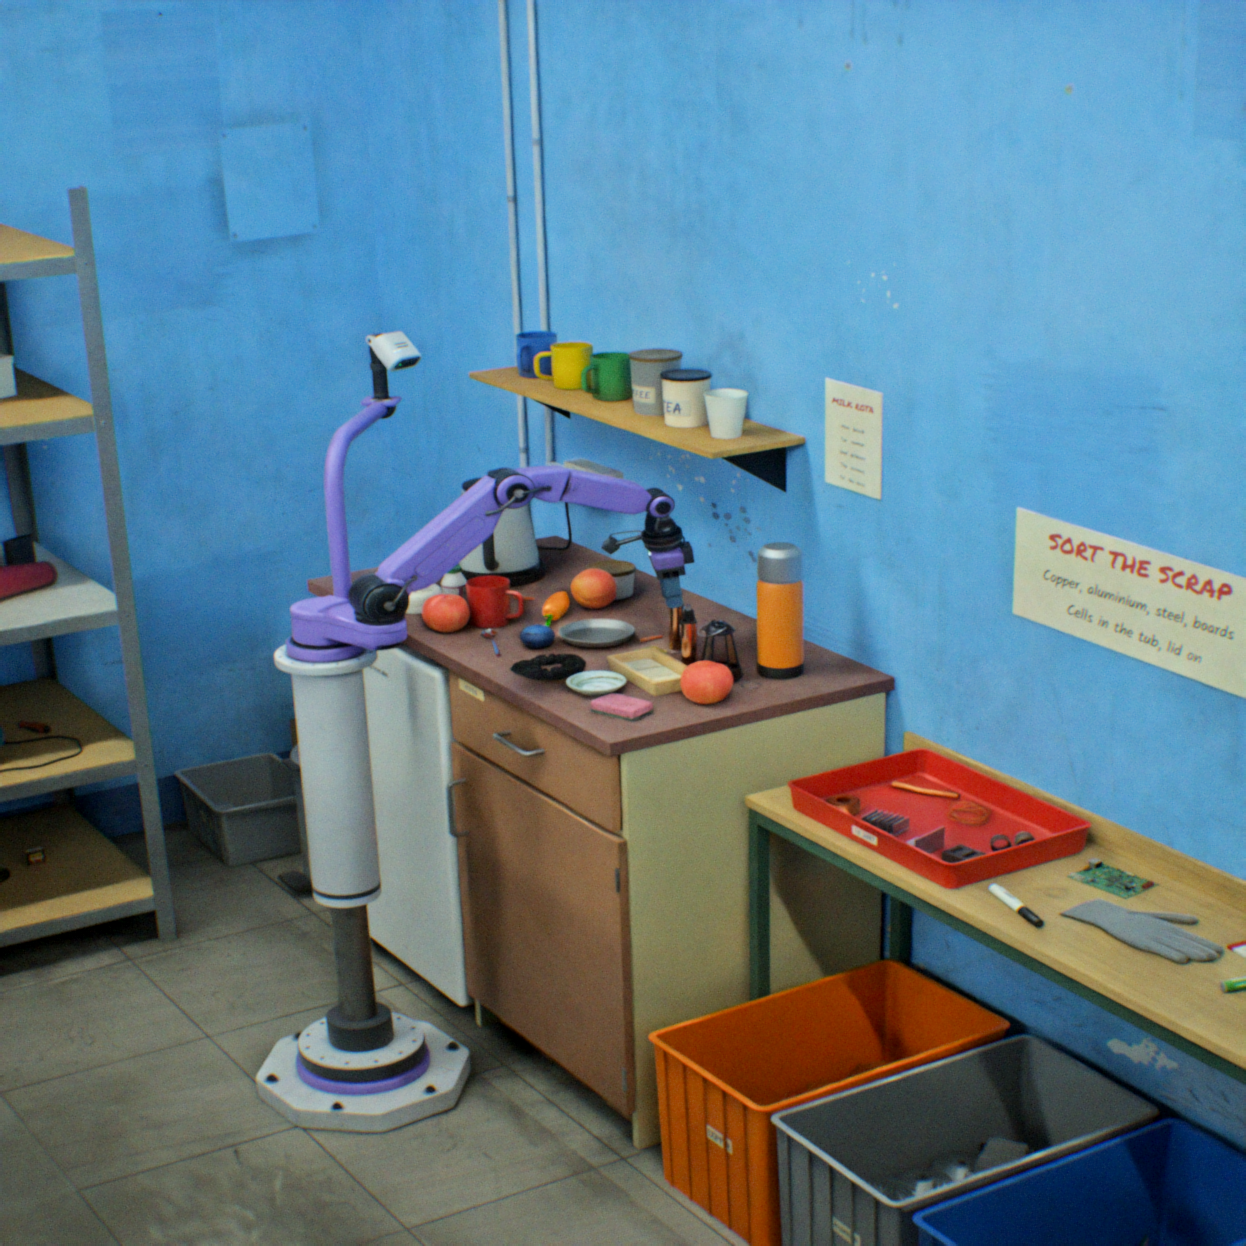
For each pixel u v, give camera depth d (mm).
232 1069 4284
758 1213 3643
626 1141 4013
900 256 3642
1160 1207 3524
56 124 4727
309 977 4641
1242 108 2975
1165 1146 3483
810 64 3714
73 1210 3829
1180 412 3208
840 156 3708
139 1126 4090
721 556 4295
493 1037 4386
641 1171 3919
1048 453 3461
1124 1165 3446
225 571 5268
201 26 4815
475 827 4179
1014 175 3374
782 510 4091
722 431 3969
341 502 4011
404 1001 4534
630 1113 4071
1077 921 3304
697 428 4050
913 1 3465
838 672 3951
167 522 5154
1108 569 3404
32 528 4975
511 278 4667
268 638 5382
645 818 3747
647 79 4118
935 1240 3214
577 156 4380
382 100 4997
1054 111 3270
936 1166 3683
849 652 4023
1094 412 3355
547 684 3925
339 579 4063
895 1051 4064
